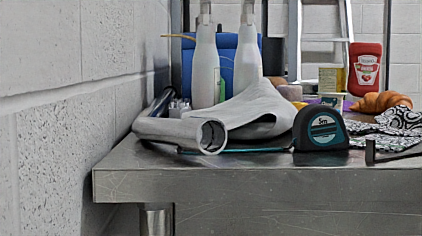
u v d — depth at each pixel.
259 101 0.861
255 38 1.087
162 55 1.536
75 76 0.530
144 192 0.565
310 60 3.291
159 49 1.442
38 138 0.414
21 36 0.377
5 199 0.347
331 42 3.280
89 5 0.593
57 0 0.467
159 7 1.445
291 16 1.746
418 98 3.319
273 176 0.563
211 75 1.048
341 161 0.592
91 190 0.601
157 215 0.614
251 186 0.564
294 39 1.754
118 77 0.783
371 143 0.584
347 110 1.137
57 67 0.467
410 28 3.274
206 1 1.041
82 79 0.559
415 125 0.783
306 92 1.603
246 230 0.644
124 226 0.836
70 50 0.511
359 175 0.564
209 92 1.048
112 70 0.734
